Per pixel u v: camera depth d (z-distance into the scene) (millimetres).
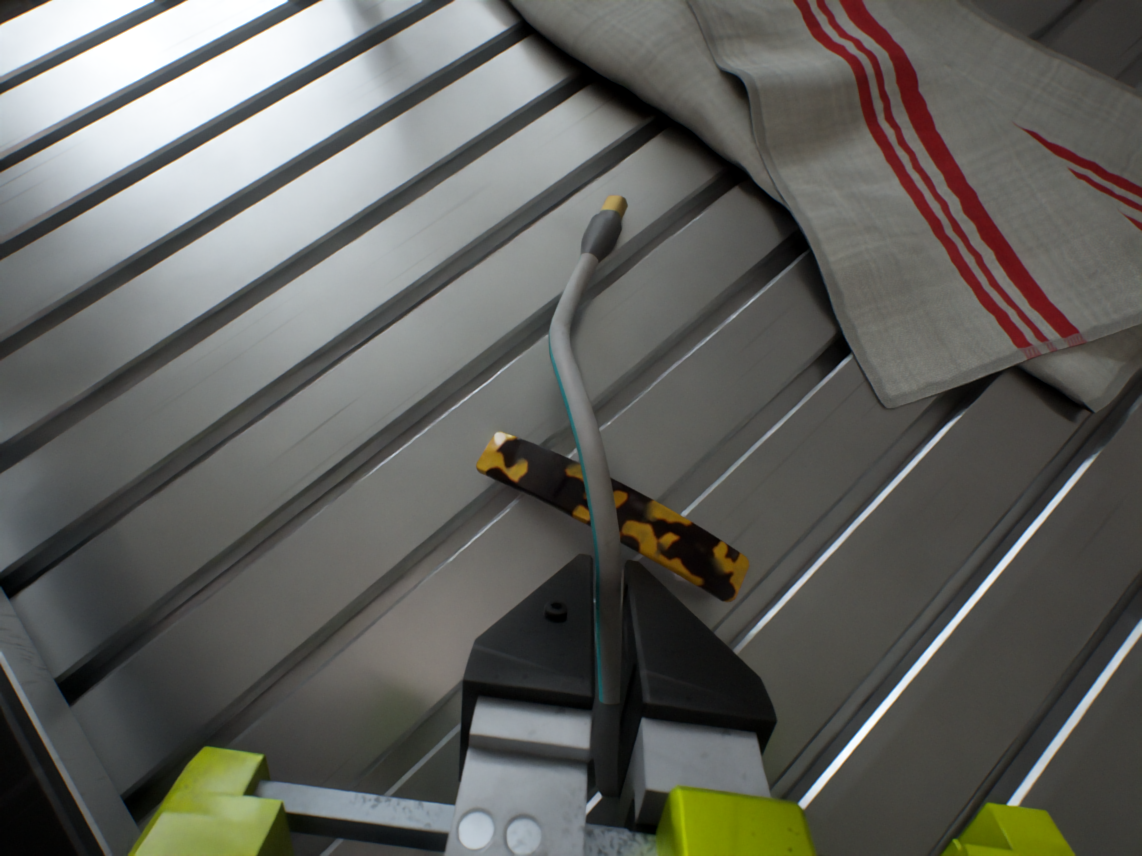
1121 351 228
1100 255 233
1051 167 246
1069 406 223
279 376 222
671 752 109
